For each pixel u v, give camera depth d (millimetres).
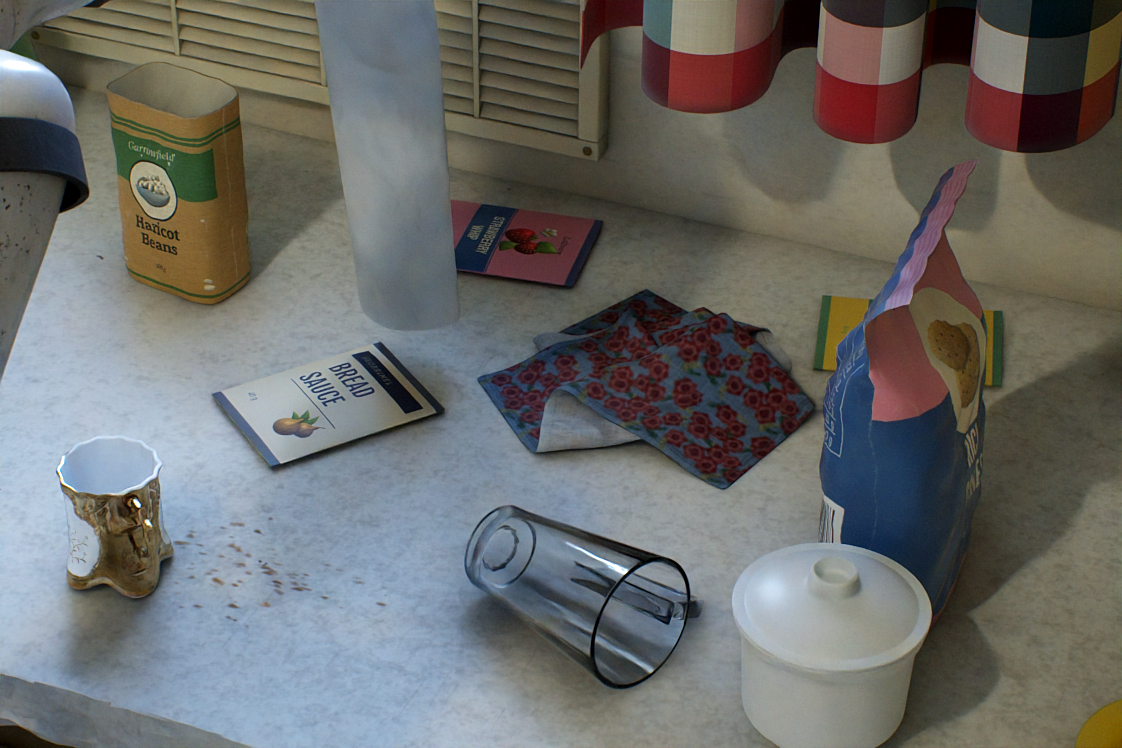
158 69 1719
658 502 1556
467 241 1795
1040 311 1740
